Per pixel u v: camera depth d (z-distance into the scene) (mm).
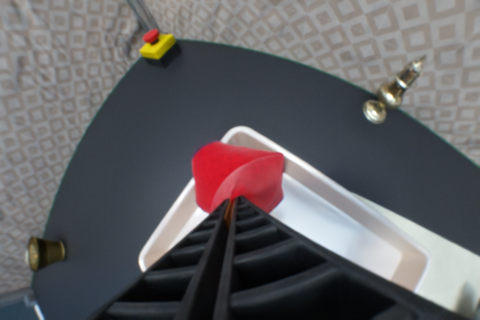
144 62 368
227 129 265
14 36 106
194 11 265
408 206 185
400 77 150
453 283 123
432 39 104
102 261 227
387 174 206
